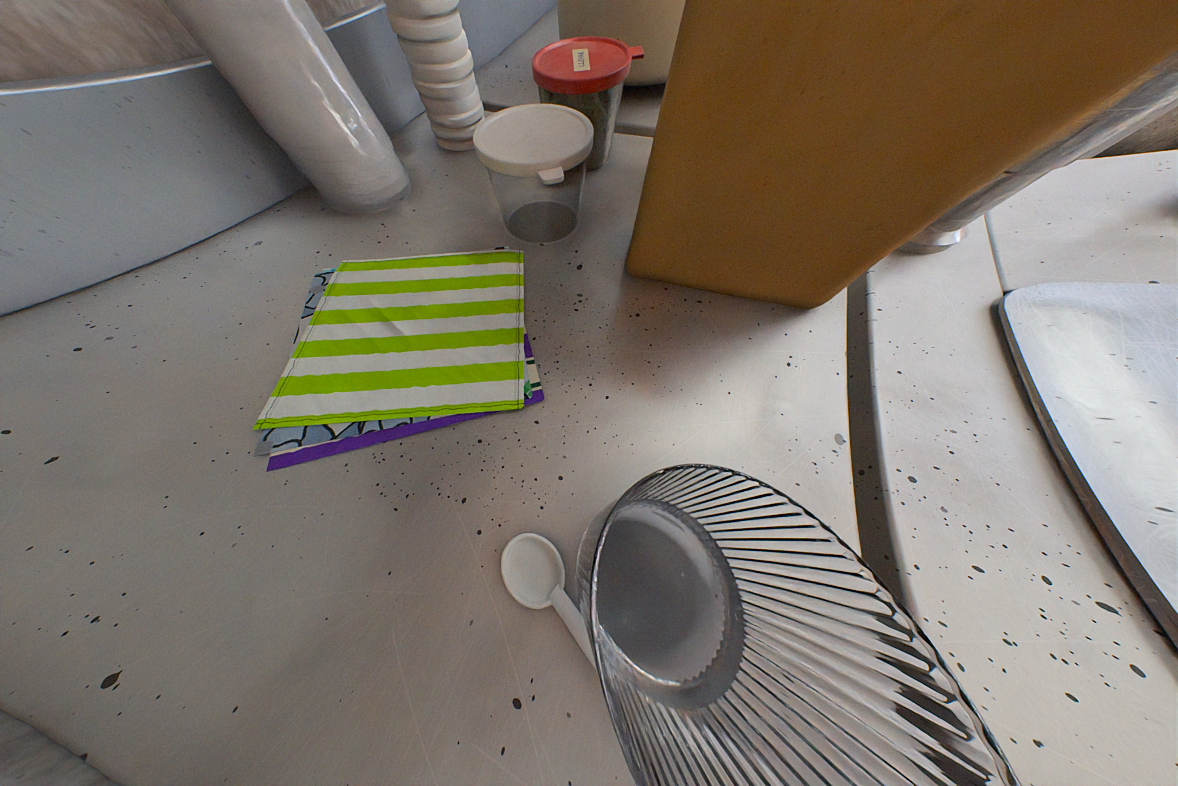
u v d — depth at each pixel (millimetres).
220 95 292
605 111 310
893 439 199
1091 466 185
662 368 211
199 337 242
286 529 168
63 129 248
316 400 204
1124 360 209
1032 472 188
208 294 266
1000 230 287
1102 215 284
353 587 152
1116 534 171
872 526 184
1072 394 205
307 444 190
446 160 384
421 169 374
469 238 301
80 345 239
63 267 259
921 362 226
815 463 173
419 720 129
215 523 172
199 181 292
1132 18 125
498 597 146
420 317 241
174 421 205
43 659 151
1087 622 158
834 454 175
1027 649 153
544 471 177
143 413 209
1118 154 1274
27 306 256
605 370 212
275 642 145
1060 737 142
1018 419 203
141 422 206
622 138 395
